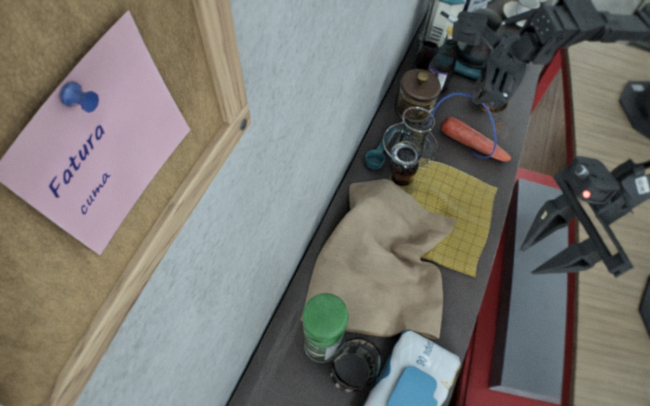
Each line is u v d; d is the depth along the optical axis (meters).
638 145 0.889
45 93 0.134
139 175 0.195
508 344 1.213
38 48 0.124
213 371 0.512
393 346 0.671
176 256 0.303
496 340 1.298
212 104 0.247
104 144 0.167
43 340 0.179
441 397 0.614
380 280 0.741
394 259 0.725
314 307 0.506
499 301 1.370
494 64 0.641
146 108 0.182
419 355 0.637
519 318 1.249
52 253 0.167
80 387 0.211
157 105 0.188
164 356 0.349
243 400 0.652
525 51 0.595
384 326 0.695
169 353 0.357
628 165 0.455
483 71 0.697
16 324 0.159
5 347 0.157
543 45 0.585
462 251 0.770
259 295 0.585
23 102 0.127
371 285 0.735
